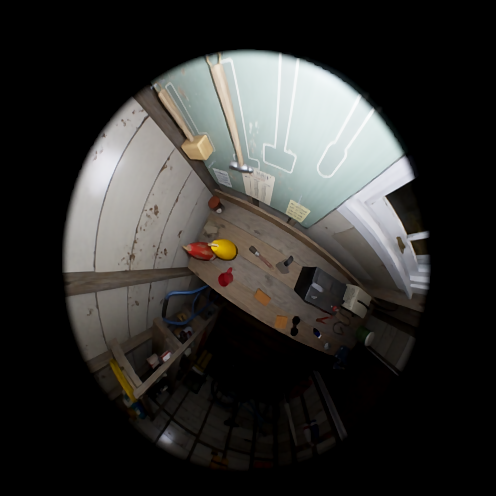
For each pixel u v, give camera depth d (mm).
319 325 605
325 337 591
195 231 827
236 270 705
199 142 205
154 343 567
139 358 498
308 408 805
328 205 241
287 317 629
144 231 387
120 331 315
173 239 628
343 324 558
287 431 664
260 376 1552
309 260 624
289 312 647
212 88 66
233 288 709
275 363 1503
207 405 1058
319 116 66
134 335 445
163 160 294
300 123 97
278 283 660
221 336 1666
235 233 705
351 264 548
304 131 108
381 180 86
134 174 208
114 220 206
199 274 753
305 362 1404
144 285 494
